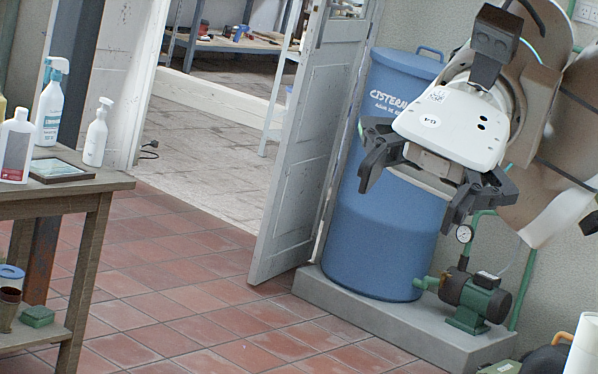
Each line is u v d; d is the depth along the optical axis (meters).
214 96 7.479
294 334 4.291
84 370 3.552
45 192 3.057
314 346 4.232
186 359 3.829
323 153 4.920
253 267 4.625
